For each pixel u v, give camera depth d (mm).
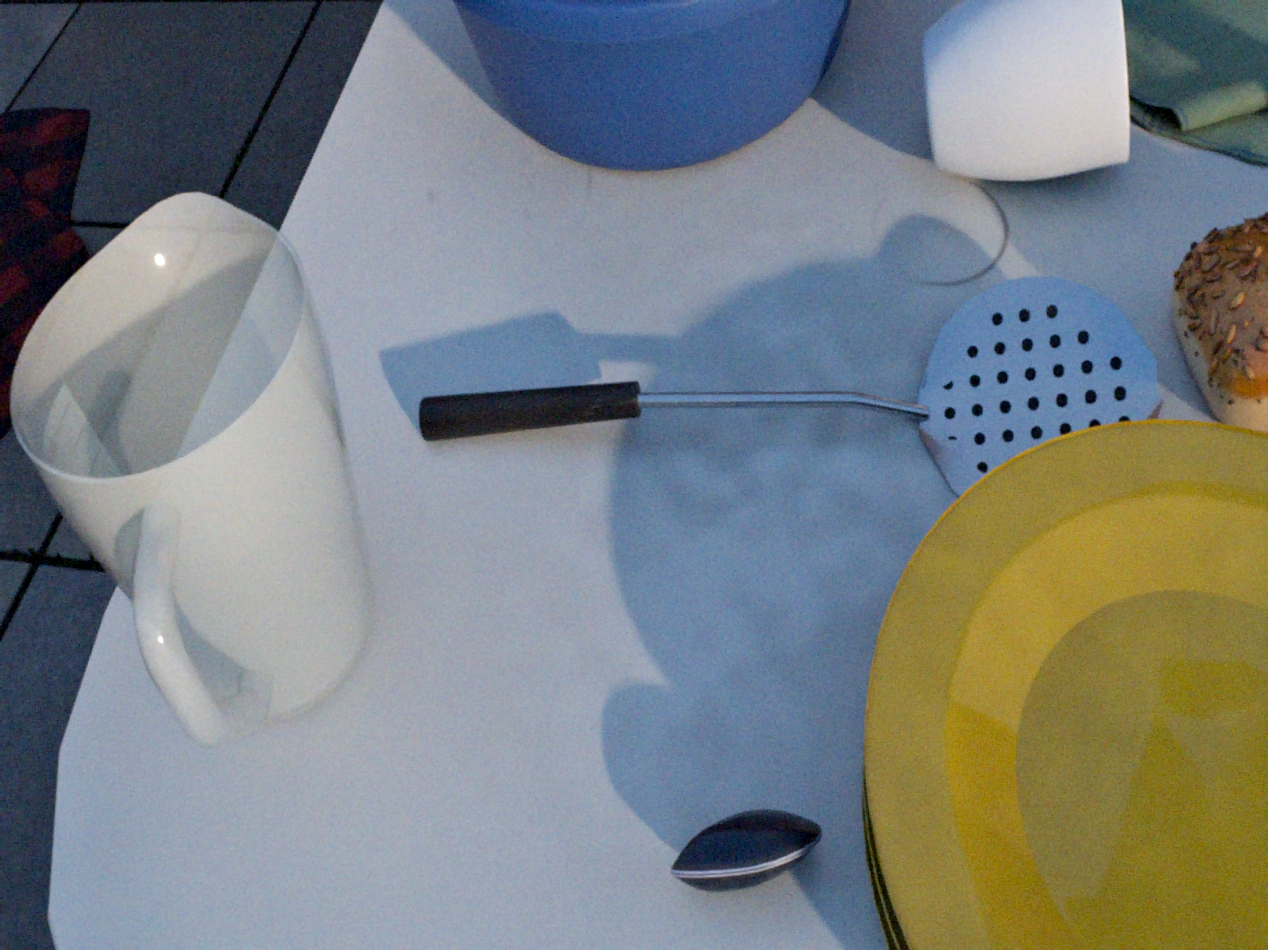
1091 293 559
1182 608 452
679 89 630
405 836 480
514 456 585
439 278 665
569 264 657
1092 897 397
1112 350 547
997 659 442
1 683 1485
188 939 468
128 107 2169
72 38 2330
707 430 578
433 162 724
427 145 735
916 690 431
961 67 601
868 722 425
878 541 529
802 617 512
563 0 592
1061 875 403
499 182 705
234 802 499
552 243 669
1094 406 539
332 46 2192
